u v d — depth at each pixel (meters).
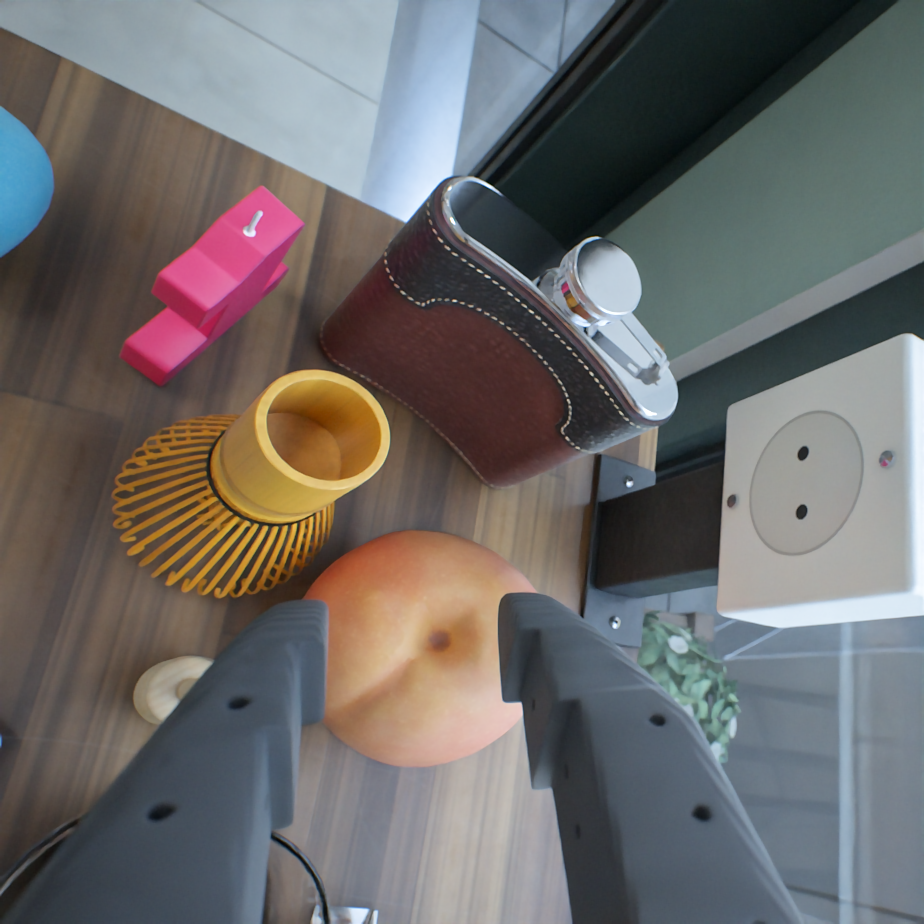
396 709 0.229
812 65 0.486
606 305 0.228
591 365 0.245
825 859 1.264
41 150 0.227
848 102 0.445
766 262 0.468
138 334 0.240
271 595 0.275
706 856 0.061
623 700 0.073
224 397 0.277
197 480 0.267
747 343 0.494
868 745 1.144
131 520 0.254
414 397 0.306
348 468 0.212
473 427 0.306
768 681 1.262
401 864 0.286
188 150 0.286
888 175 0.406
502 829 0.312
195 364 0.274
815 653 1.192
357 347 0.285
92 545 0.247
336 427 0.213
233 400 0.279
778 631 1.428
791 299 0.443
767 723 1.287
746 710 1.317
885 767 1.131
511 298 0.235
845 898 1.271
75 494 0.247
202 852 0.053
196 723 0.061
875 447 0.241
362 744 0.238
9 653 0.231
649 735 0.070
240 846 0.054
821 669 1.174
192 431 0.269
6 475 0.238
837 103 0.452
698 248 0.530
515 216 0.232
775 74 0.515
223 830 0.055
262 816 0.062
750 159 0.507
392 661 0.230
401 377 0.297
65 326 0.253
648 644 0.913
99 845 0.052
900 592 0.223
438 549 0.249
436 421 0.315
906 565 0.222
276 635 0.071
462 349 0.268
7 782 0.226
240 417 0.196
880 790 1.147
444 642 0.245
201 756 0.059
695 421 0.519
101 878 0.051
